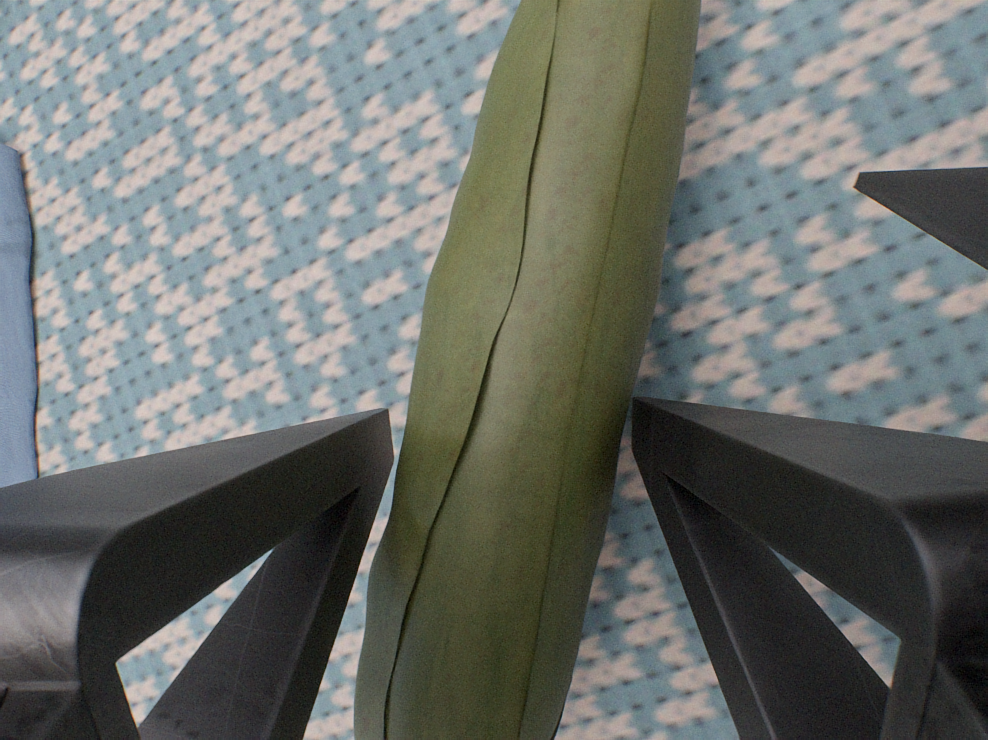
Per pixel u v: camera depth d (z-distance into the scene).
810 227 0.124
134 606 0.056
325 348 0.154
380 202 0.149
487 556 0.102
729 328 0.128
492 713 0.103
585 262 0.102
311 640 0.092
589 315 0.103
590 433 0.104
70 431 0.176
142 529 0.057
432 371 0.110
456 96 0.144
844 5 0.121
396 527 0.111
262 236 0.158
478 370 0.104
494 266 0.105
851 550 0.057
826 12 0.122
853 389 0.122
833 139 0.122
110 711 0.053
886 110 0.120
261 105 0.158
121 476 0.072
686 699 0.131
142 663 0.170
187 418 0.165
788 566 0.126
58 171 0.176
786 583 0.092
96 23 0.172
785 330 0.125
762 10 0.126
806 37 0.123
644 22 0.105
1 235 0.176
